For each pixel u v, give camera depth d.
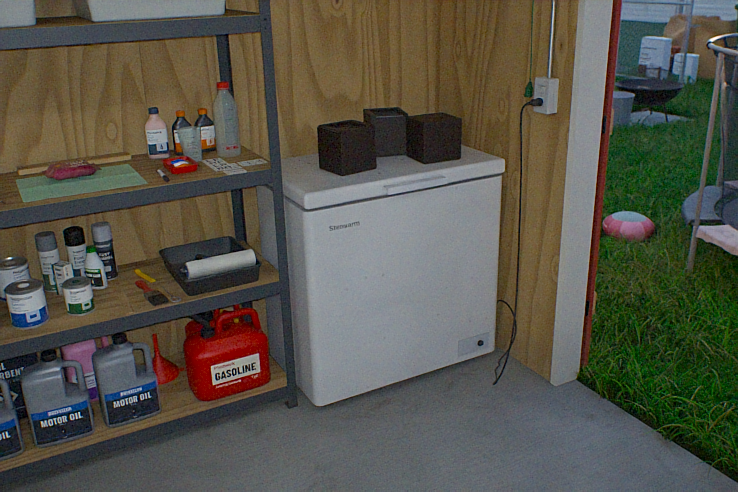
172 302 2.406
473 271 2.831
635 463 2.400
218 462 2.454
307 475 2.381
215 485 2.346
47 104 2.445
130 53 2.522
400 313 2.719
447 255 2.743
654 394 2.652
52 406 2.346
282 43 2.773
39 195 2.177
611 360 2.864
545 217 2.700
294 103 2.871
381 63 3.002
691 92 8.276
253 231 2.954
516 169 2.792
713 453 2.400
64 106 2.472
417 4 2.999
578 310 2.769
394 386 2.866
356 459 2.452
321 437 2.570
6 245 2.518
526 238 2.820
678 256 3.899
